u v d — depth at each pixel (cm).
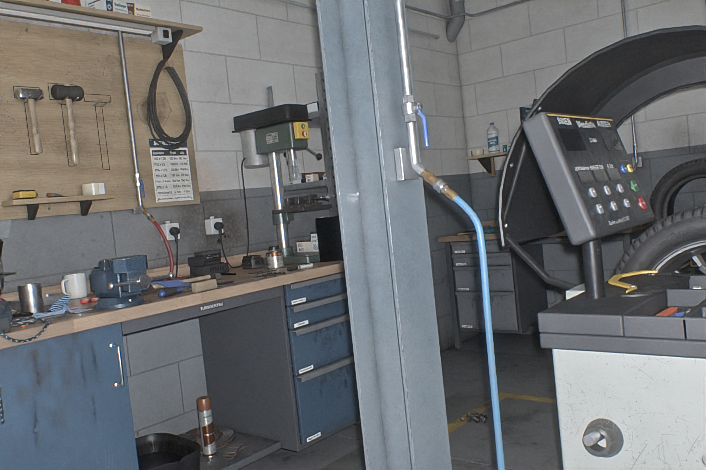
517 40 492.3
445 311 492.2
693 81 217.9
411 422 139.5
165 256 309.4
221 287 246.9
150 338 301.1
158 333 304.4
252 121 329.5
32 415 193.5
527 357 444.5
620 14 443.8
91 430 207.0
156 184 305.6
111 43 291.9
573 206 136.0
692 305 154.2
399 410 149.2
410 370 140.2
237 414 301.7
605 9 449.7
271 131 324.7
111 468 211.4
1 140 254.0
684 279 164.5
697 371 128.2
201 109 329.8
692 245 184.7
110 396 212.4
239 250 343.8
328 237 309.6
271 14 370.5
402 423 149.1
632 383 136.4
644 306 144.8
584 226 134.9
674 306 156.8
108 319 208.9
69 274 273.7
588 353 141.7
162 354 305.4
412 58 476.2
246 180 350.0
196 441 286.1
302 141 321.8
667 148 433.6
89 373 207.5
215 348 307.2
